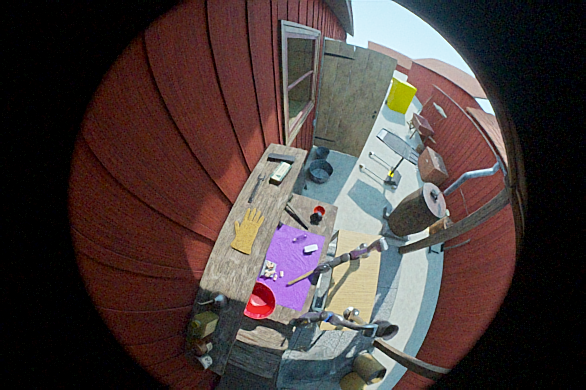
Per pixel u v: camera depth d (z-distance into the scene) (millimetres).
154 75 103
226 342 355
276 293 940
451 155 1876
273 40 382
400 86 3040
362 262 1071
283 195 691
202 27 103
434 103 2223
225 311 434
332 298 940
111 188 109
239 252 562
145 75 82
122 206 147
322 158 2423
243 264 540
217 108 365
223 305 433
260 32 291
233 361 662
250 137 637
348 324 542
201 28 104
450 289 1094
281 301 911
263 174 747
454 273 1182
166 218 300
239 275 517
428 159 2253
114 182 116
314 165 2399
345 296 943
